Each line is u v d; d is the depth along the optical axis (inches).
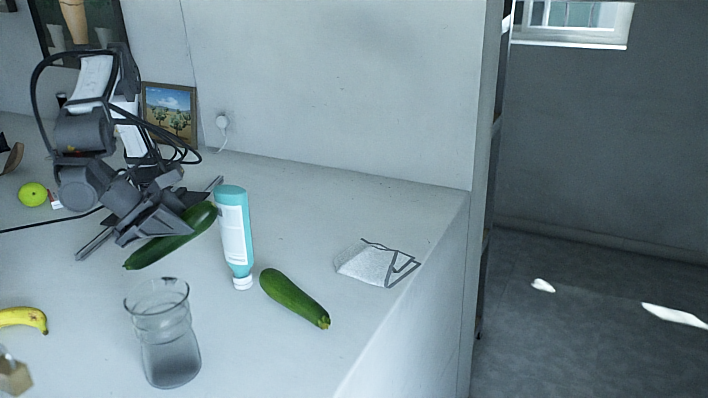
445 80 54.08
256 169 64.58
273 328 38.81
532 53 112.00
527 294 107.19
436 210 54.05
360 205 55.49
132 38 70.23
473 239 63.62
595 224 121.18
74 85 79.01
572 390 85.23
